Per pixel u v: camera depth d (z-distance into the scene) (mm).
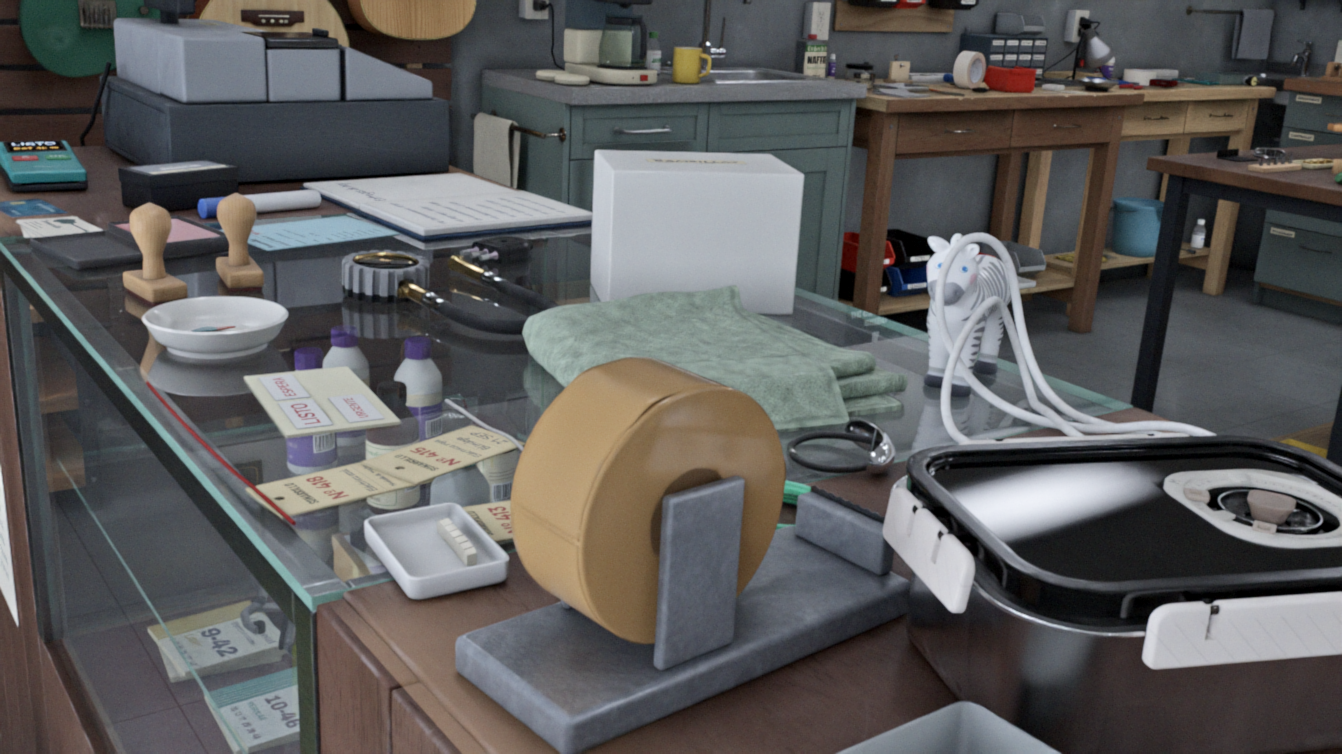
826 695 545
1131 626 469
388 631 577
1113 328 4883
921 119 4028
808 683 554
